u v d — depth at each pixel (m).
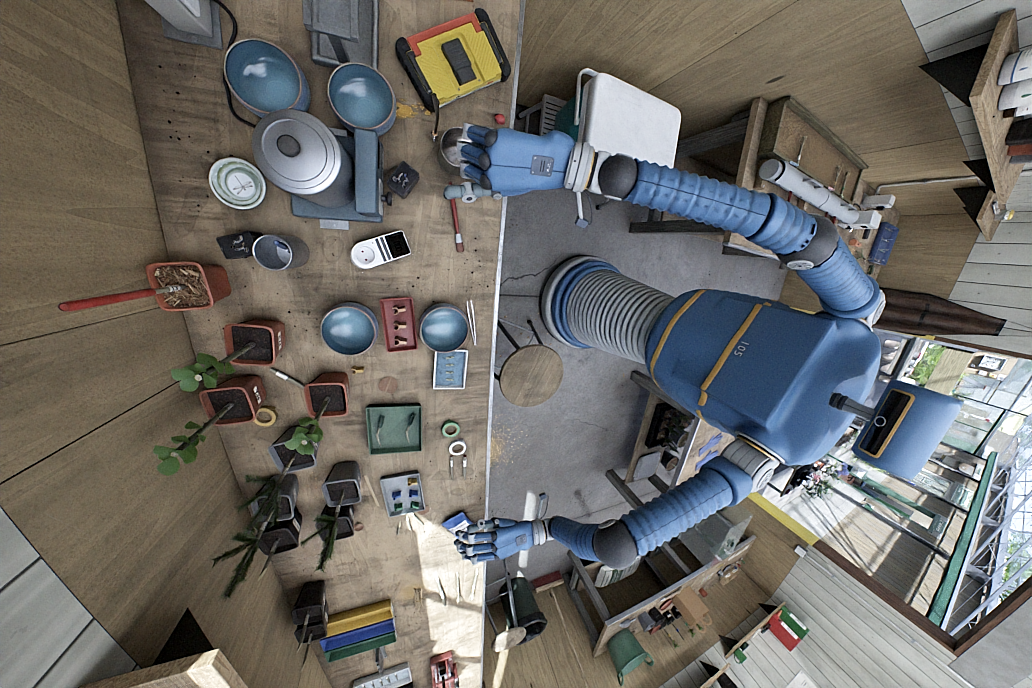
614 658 2.156
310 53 0.460
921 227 1.872
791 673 2.232
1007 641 1.476
